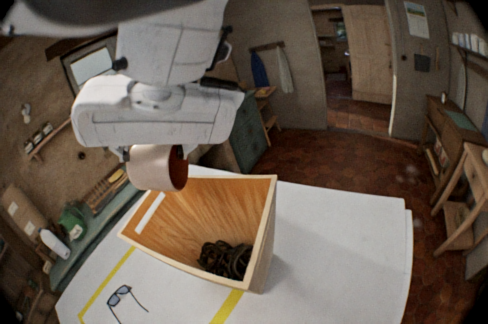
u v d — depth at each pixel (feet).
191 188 1.341
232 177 1.124
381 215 1.474
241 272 1.383
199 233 1.644
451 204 2.078
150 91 0.504
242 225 1.426
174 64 0.343
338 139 7.111
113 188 3.345
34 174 2.076
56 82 2.303
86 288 1.423
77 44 2.447
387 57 6.517
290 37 5.932
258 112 7.092
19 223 1.041
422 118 4.486
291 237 1.713
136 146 0.762
